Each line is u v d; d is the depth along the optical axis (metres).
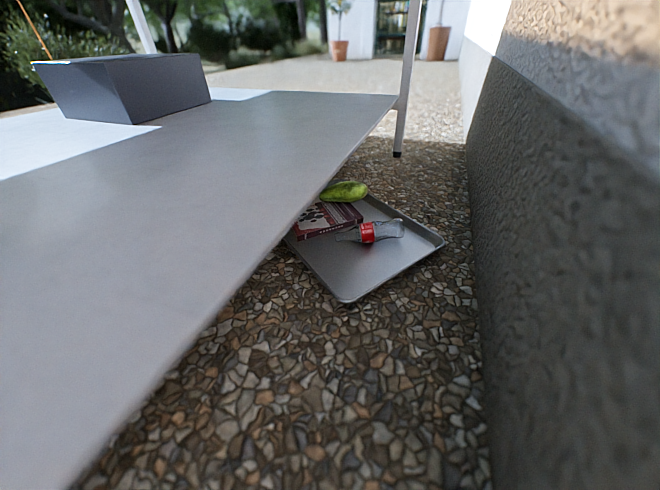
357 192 0.752
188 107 0.913
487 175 0.646
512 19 0.767
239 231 0.338
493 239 0.493
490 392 0.366
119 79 0.706
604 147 0.229
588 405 0.190
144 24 1.206
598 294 0.202
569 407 0.208
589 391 0.191
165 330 0.226
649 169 0.184
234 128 0.711
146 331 0.226
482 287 0.501
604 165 0.225
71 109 0.812
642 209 0.177
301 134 0.654
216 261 0.294
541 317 0.275
